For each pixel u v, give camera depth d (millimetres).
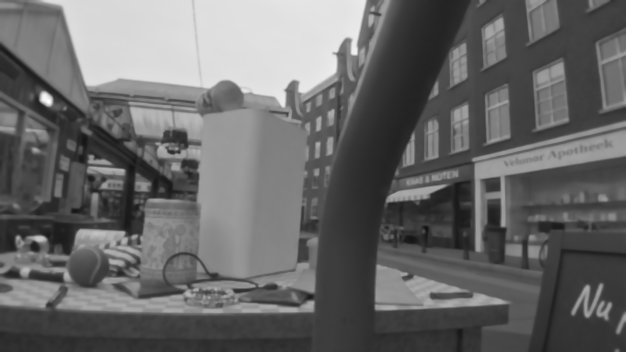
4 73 2799
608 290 713
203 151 798
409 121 121
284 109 5949
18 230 2460
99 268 540
